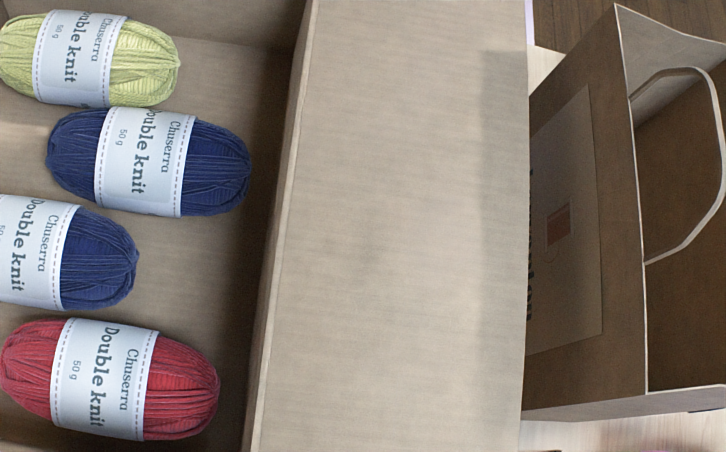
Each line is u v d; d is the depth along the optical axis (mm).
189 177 449
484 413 339
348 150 367
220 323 498
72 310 481
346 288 348
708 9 1736
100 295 442
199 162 449
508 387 344
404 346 344
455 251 359
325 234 354
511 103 384
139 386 406
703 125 391
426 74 383
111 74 464
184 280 501
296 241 352
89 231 429
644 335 294
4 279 416
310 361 338
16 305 474
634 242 310
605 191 342
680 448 544
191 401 419
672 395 340
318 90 374
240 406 487
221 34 539
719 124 252
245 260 512
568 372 364
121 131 440
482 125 378
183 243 507
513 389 344
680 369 397
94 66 455
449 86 383
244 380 492
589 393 338
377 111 374
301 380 335
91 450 461
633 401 381
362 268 352
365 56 382
